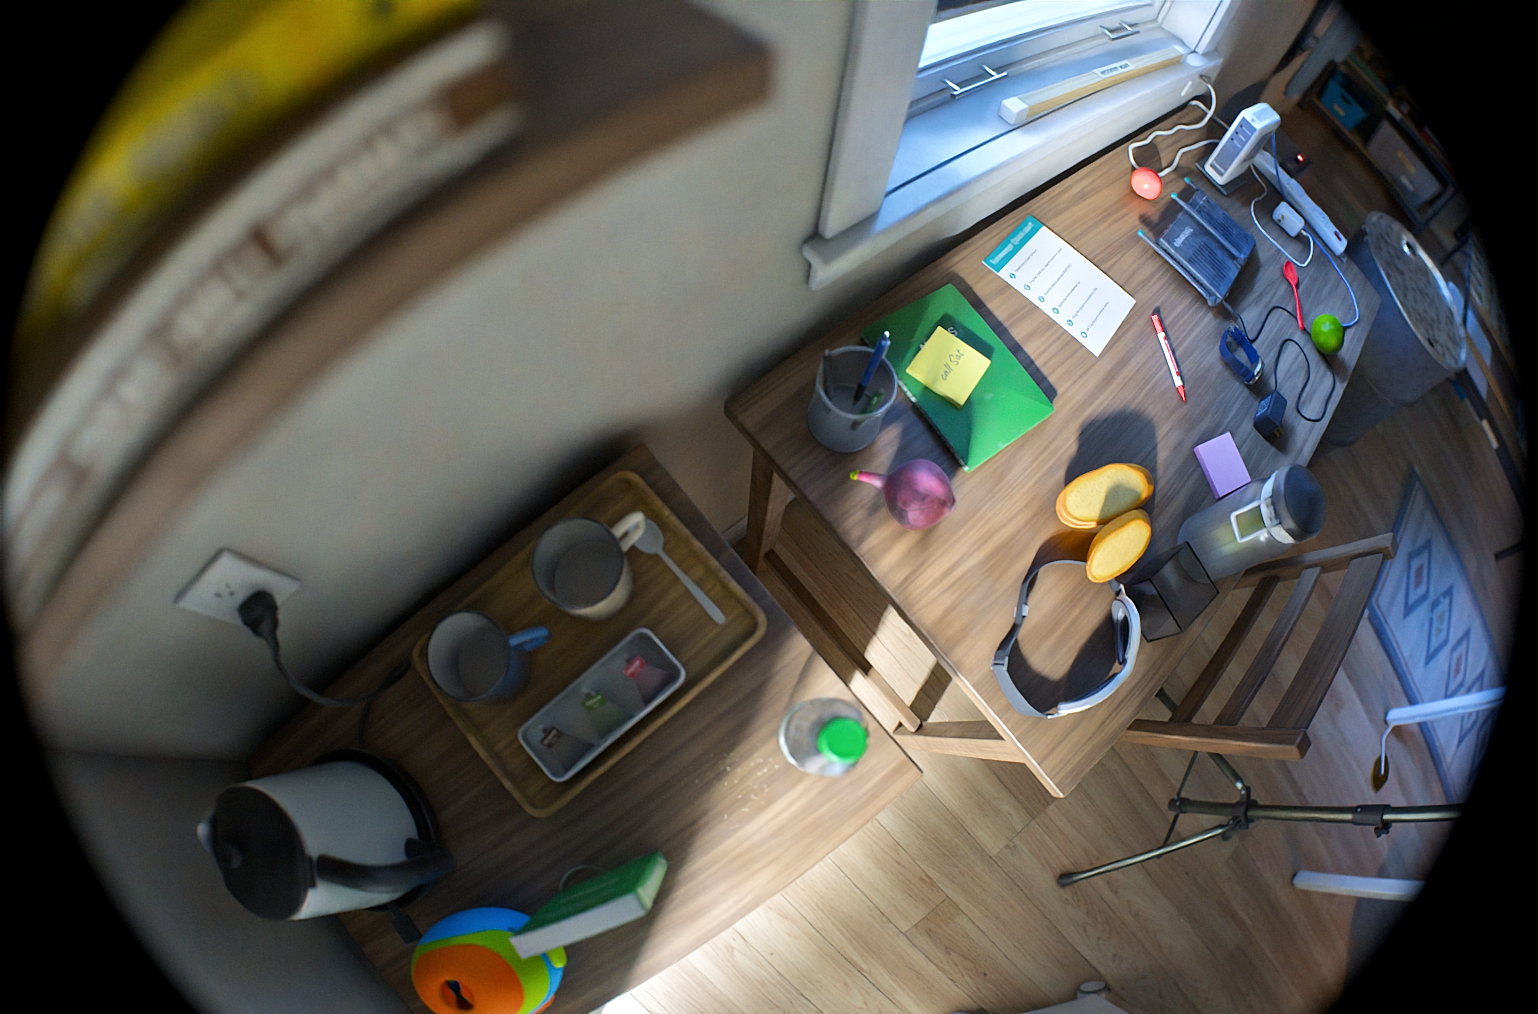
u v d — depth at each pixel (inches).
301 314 4.25
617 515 27.33
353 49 3.40
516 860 23.15
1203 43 32.74
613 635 25.90
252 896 14.15
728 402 31.41
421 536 23.42
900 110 20.34
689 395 30.38
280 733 23.79
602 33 5.27
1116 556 28.03
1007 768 54.66
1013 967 48.67
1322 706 56.40
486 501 25.06
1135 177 36.50
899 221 26.03
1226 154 36.00
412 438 18.72
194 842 17.30
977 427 31.09
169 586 14.00
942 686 56.76
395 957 21.15
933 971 48.67
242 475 13.99
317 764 21.16
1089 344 33.36
